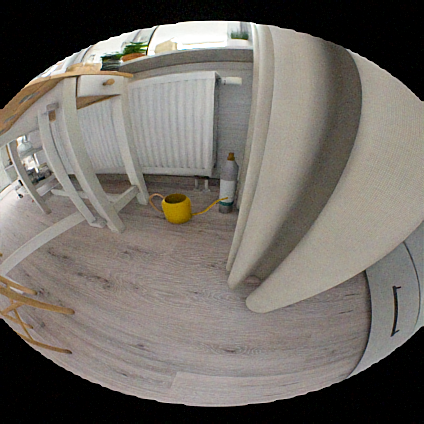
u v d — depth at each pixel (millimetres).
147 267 482
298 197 172
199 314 358
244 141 689
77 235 571
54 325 202
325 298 377
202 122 539
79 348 160
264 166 129
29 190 501
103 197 460
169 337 286
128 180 995
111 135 619
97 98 299
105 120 541
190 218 677
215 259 523
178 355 234
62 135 245
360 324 251
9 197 889
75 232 584
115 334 262
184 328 316
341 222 84
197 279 458
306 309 354
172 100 460
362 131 52
